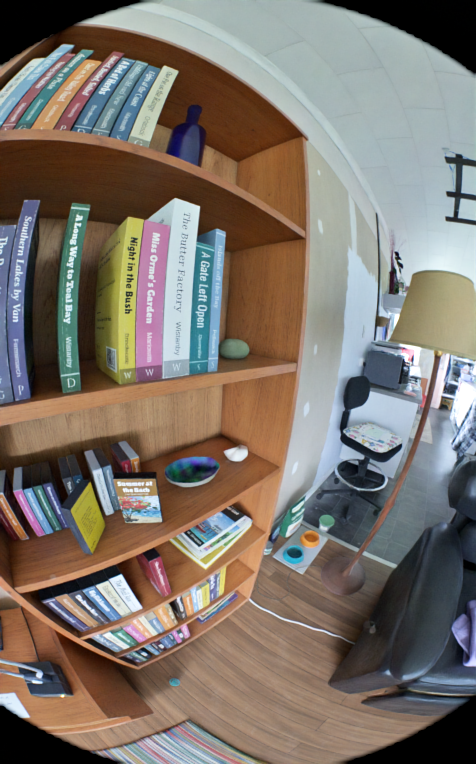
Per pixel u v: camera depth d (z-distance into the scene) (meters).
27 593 0.154
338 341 1.326
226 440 0.683
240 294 0.573
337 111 0.595
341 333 1.341
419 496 1.491
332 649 0.479
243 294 0.565
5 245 0.113
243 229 0.405
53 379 0.243
